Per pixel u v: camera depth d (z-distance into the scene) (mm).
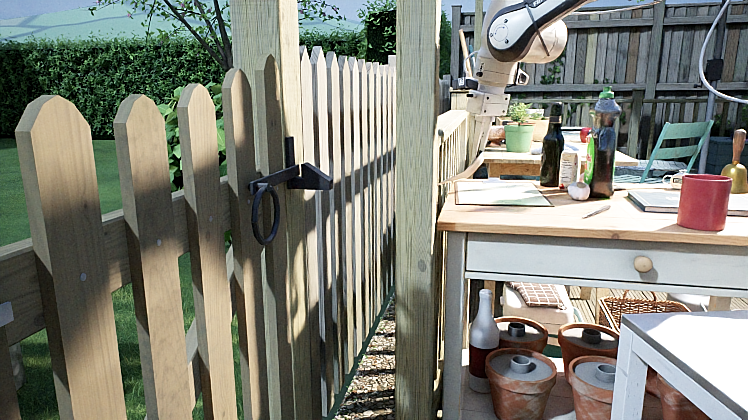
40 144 446
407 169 1005
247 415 894
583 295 2481
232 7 951
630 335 877
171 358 649
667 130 2646
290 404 1073
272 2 932
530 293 1725
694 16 5016
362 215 1872
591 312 2370
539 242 1060
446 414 1189
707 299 1981
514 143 2254
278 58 953
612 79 5291
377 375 1832
